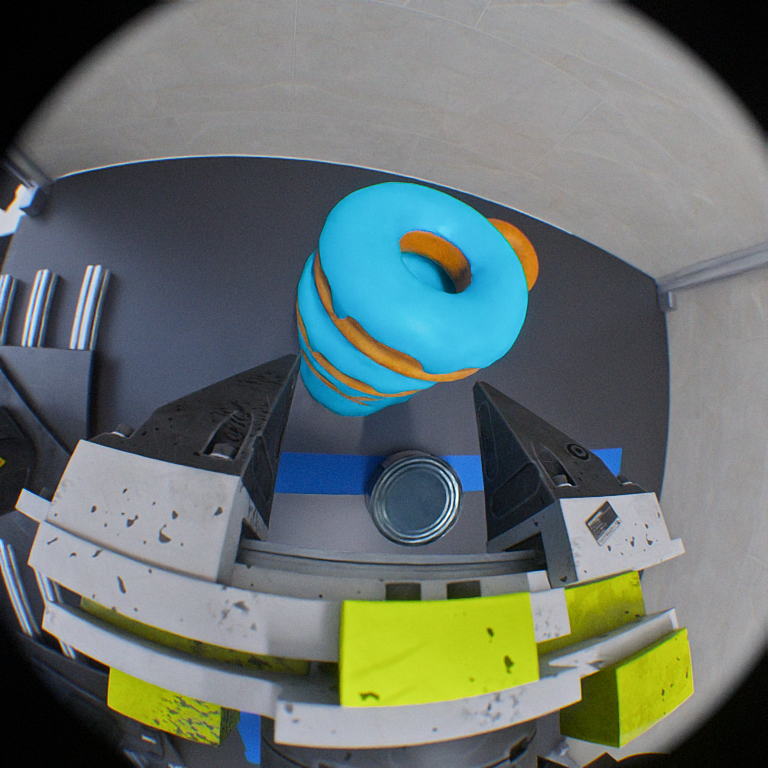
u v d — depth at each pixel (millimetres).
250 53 128
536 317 327
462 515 296
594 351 351
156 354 230
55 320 196
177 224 235
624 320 373
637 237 315
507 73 146
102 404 213
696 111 102
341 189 277
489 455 104
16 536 147
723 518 267
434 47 133
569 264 347
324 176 272
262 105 187
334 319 108
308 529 259
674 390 394
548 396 327
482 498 302
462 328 97
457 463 296
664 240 297
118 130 163
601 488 71
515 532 78
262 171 256
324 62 148
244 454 60
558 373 332
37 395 170
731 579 220
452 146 242
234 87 160
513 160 246
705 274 304
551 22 89
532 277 285
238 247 251
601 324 357
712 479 302
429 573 62
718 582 240
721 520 270
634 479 371
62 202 190
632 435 369
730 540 245
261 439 69
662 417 395
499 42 119
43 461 163
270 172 258
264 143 238
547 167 244
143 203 223
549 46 110
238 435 69
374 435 277
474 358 102
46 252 188
